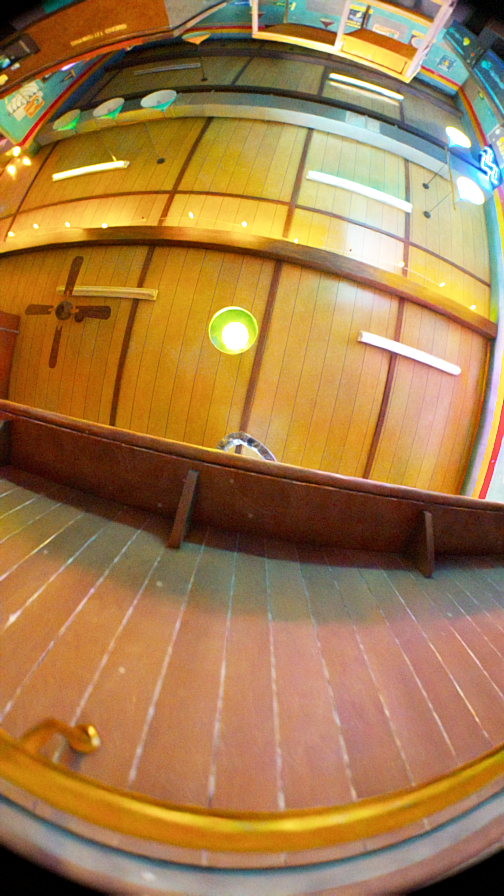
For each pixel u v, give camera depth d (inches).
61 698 8.54
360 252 91.67
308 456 104.15
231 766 7.51
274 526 36.07
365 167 83.59
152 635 16.51
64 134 69.81
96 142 77.93
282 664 16.21
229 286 94.46
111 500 35.62
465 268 90.91
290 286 94.44
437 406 101.09
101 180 83.81
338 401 101.00
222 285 94.38
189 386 100.18
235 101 67.01
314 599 24.83
